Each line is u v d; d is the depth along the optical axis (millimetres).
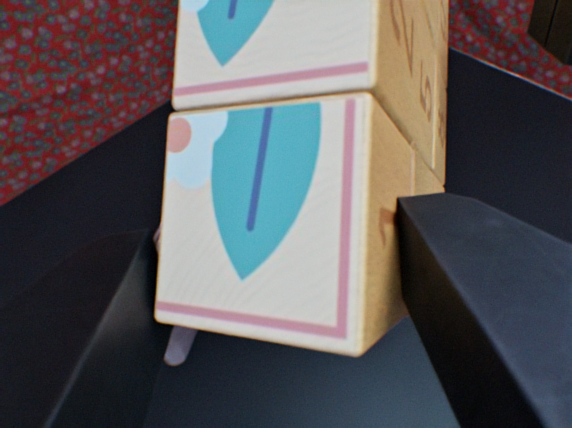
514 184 623
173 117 89
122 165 678
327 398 464
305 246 73
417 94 116
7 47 527
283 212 76
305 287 72
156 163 678
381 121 78
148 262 89
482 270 66
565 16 131
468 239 74
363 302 69
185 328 466
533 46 714
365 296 69
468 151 665
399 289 96
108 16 599
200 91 86
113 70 651
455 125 699
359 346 68
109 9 594
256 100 81
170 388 477
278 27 80
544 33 143
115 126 712
